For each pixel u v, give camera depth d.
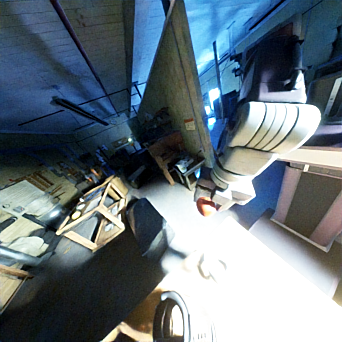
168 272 0.969
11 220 1.818
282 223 0.762
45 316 1.067
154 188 2.330
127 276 1.076
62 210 2.427
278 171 1.415
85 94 2.865
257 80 0.121
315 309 0.230
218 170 0.169
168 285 0.357
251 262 0.326
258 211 1.099
